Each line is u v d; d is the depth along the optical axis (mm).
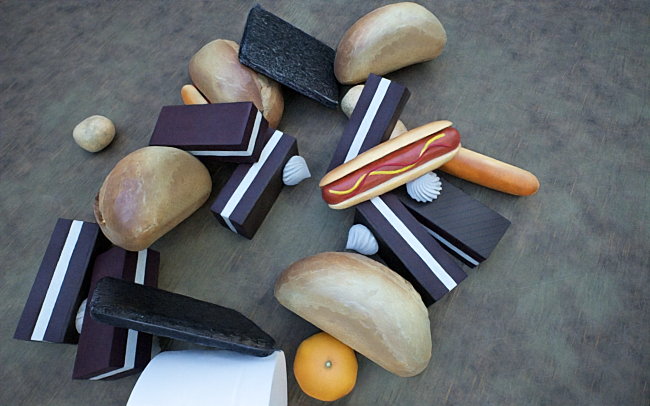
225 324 288
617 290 385
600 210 423
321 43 523
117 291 281
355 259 330
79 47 573
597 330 370
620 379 351
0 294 412
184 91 477
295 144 428
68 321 350
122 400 361
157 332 240
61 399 364
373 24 441
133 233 307
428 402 349
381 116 384
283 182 435
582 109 483
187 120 405
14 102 531
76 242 378
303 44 495
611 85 497
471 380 356
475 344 369
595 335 368
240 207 389
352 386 329
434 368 361
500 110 488
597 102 486
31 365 379
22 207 458
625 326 370
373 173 366
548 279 393
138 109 515
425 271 352
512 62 522
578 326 372
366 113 389
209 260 418
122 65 553
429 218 386
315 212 437
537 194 435
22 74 554
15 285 416
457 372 359
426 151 359
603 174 442
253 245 423
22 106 527
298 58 470
